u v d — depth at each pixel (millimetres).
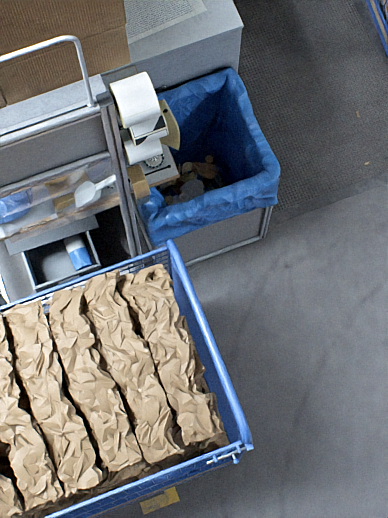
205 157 4243
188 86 3601
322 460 3930
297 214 4245
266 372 4040
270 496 3889
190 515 3869
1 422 2850
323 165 4306
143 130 2627
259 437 3959
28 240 3986
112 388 2914
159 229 3475
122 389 2947
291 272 4169
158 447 2924
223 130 3952
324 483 3903
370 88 4418
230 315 4114
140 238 4220
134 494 3491
